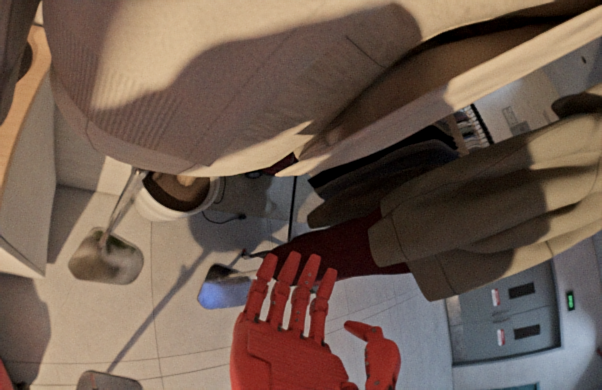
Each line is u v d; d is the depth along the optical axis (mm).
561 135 272
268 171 1813
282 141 271
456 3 129
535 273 3271
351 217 1046
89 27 73
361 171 1087
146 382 897
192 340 1151
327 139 348
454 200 440
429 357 3157
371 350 158
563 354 2448
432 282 521
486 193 411
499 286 3696
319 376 134
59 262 811
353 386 138
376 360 148
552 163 328
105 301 915
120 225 1085
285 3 79
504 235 373
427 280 528
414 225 464
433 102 149
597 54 1030
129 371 865
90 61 88
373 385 129
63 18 72
